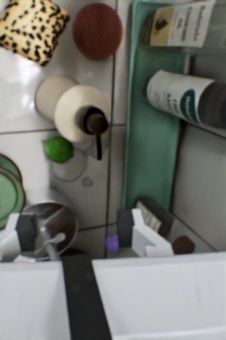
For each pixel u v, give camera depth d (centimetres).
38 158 46.3
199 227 54.2
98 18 41.0
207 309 11.0
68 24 40.5
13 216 17.2
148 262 13.1
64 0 39.1
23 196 40.2
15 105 41.9
